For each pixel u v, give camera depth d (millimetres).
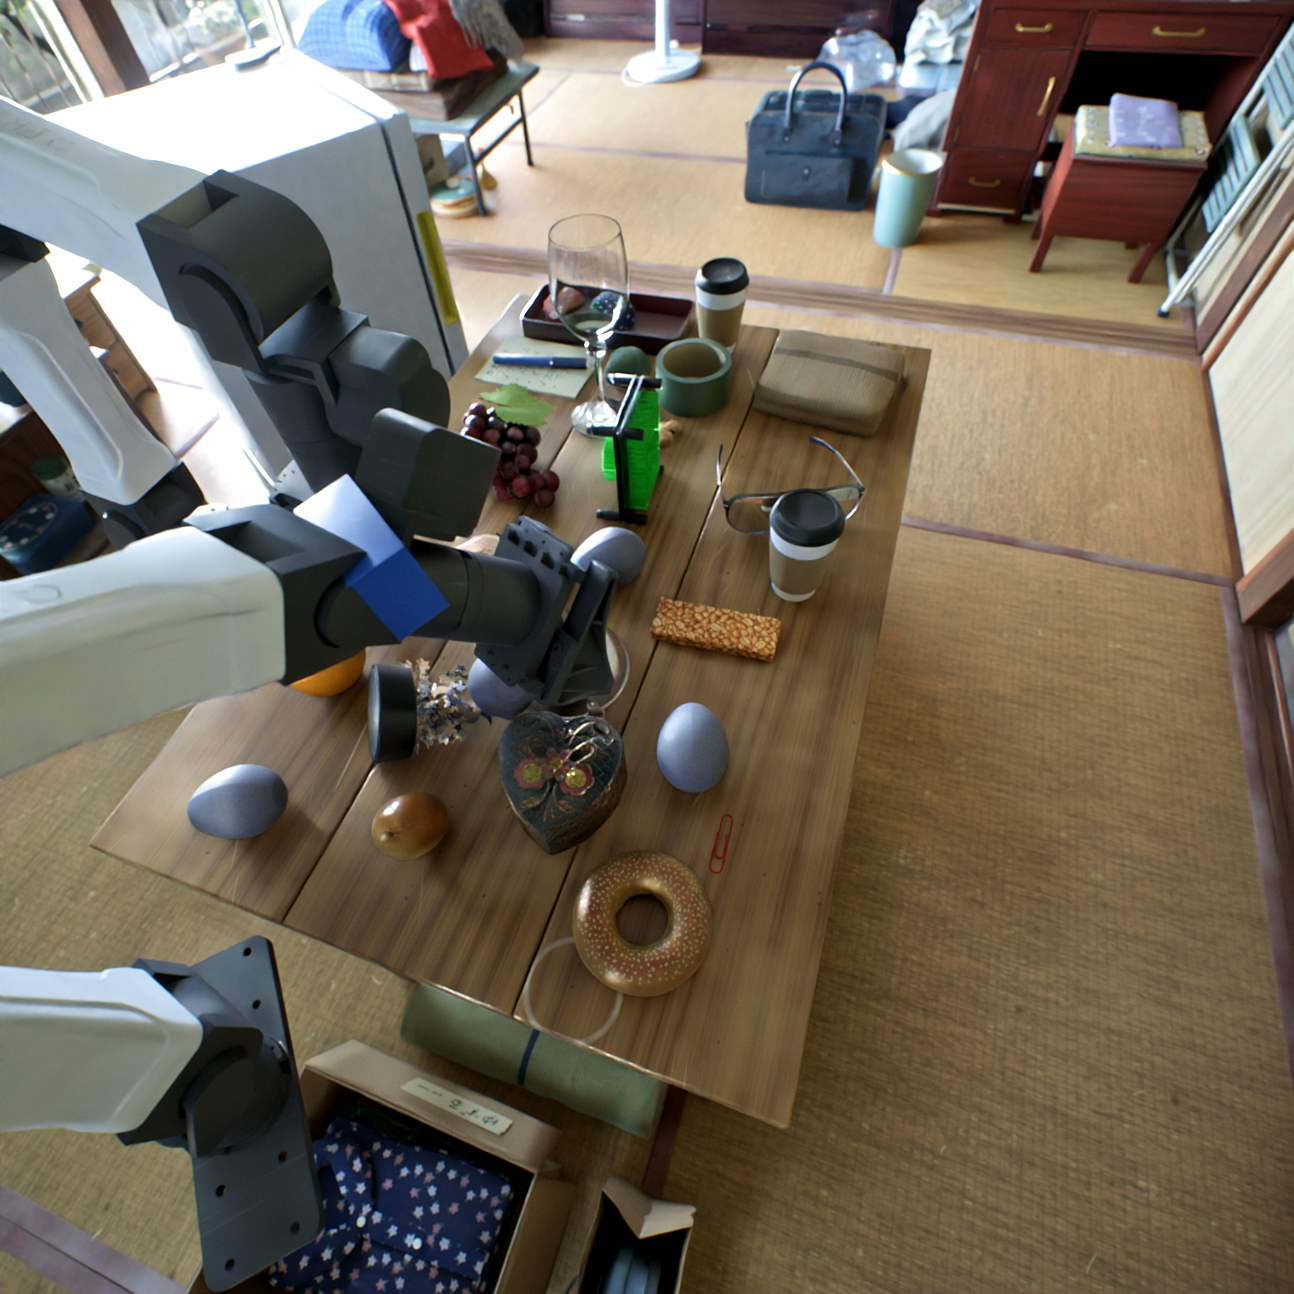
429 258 1296
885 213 2362
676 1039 497
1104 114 2065
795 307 2261
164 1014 364
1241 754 1322
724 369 856
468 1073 1104
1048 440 1839
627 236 2596
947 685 1444
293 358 409
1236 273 1895
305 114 1139
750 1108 472
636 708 652
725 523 778
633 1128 997
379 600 340
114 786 1430
